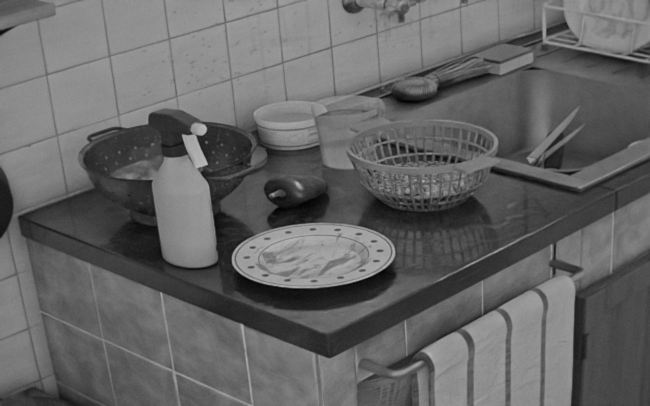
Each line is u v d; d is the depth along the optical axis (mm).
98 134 2037
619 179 2012
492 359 1812
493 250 1810
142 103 2109
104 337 1990
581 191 1974
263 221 1940
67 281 1995
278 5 2241
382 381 1954
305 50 2316
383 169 1882
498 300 1904
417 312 1728
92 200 2047
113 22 2020
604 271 2085
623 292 2094
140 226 1947
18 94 1944
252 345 1741
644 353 2228
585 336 2049
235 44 2203
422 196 1900
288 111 2267
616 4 2540
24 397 2002
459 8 2563
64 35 1967
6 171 1972
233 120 2253
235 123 2259
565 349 1937
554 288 1874
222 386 1830
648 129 2400
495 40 2669
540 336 1882
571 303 1909
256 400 1789
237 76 2229
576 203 1939
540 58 2572
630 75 2453
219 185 1886
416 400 1768
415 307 1721
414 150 2166
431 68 2561
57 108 2001
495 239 1842
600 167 2051
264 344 1722
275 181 1962
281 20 2256
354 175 2082
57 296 2035
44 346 2124
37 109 1976
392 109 2342
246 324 1722
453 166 1868
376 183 1916
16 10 1624
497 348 1814
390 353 1769
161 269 1812
